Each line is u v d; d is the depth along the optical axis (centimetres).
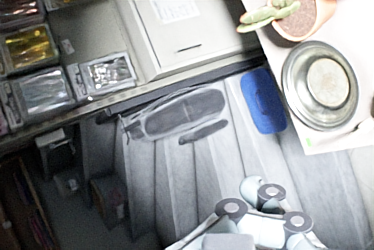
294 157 181.4
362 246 157.4
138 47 133.8
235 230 13.2
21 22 109.1
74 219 219.0
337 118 60.4
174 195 195.5
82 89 112.9
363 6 49.8
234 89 178.3
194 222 220.2
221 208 14.0
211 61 152.5
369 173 157.6
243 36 151.8
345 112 58.8
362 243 157.7
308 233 12.3
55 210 214.2
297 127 72.5
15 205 201.9
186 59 135.1
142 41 129.1
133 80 125.3
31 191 186.7
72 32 126.9
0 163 180.8
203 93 132.2
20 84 103.1
